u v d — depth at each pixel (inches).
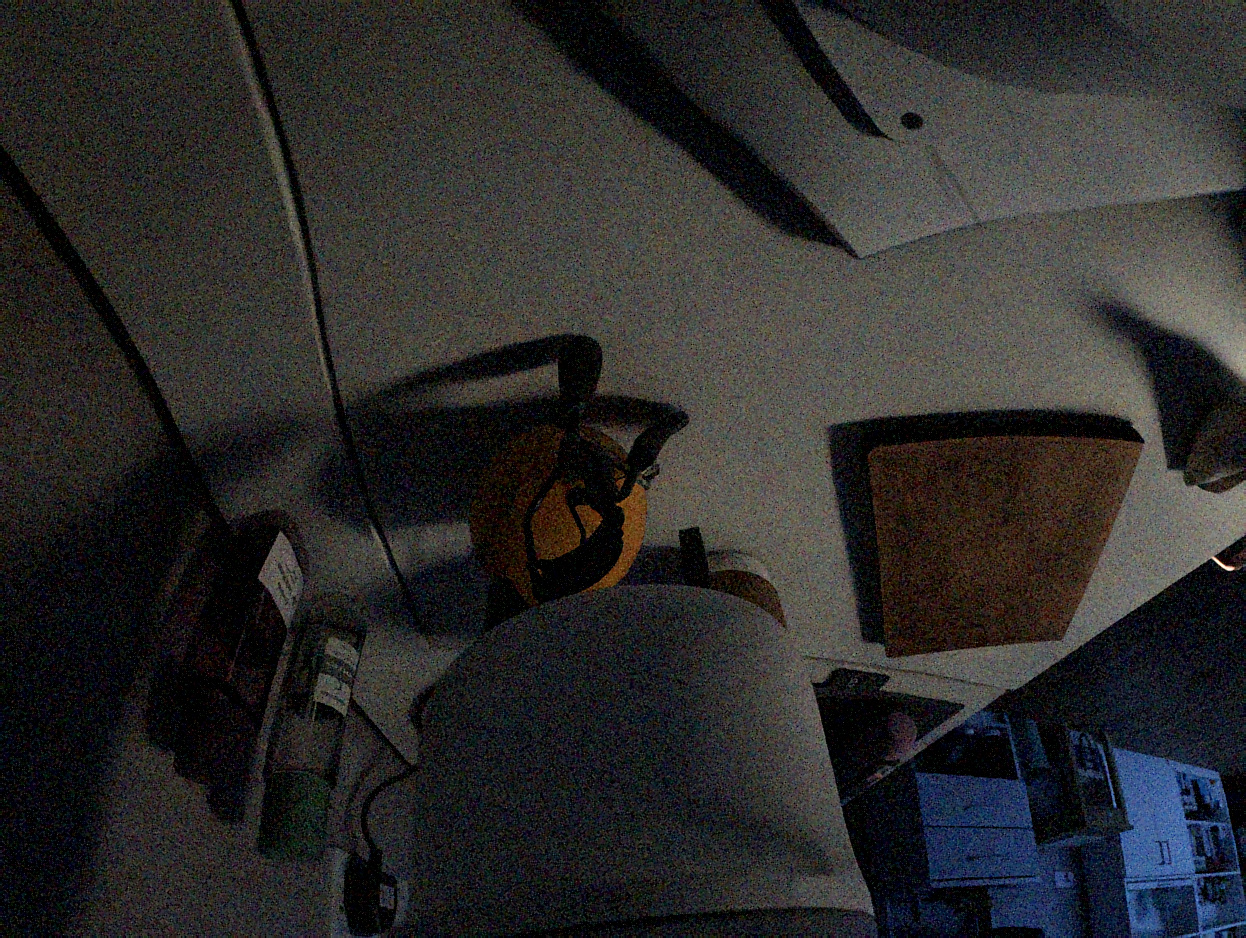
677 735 2.46
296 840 6.52
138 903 4.18
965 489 6.47
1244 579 38.93
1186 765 106.67
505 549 4.71
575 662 2.50
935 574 8.64
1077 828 82.54
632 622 2.59
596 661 2.50
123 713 3.43
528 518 4.00
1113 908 92.62
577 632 2.55
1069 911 98.00
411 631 8.98
